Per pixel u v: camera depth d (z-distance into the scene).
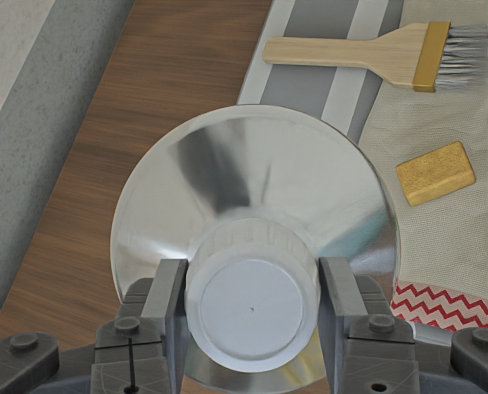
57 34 0.711
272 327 0.148
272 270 0.146
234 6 0.675
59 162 0.745
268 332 0.148
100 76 0.775
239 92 0.631
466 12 0.546
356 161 0.193
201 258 0.153
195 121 0.196
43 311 0.634
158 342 0.127
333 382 0.145
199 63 0.666
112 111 0.692
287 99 0.592
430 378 0.125
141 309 0.153
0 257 0.698
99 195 0.657
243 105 0.198
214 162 0.185
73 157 0.691
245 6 0.668
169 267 0.166
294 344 0.148
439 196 0.493
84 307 0.615
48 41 0.703
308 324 0.148
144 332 0.131
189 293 0.148
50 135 0.727
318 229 0.178
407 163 0.493
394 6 0.581
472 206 0.486
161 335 0.141
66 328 0.615
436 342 0.468
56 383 0.124
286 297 0.147
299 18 0.620
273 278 0.146
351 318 0.139
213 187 0.181
